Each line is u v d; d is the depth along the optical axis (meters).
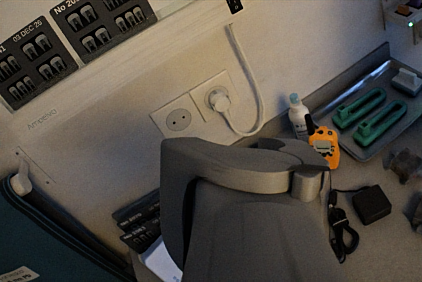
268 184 0.140
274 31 0.604
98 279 0.616
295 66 0.662
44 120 0.461
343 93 0.704
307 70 0.679
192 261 0.107
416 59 0.824
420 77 0.637
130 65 0.473
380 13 0.685
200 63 0.580
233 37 0.579
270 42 0.612
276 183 0.140
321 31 0.645
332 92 0.724
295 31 0.621
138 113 0.582
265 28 0.593
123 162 0.620
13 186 0.457
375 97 0.672
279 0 0.576
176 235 0.183
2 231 0.473
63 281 0.575
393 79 0.661
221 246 0.101
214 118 0.649
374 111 0.644
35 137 0.468
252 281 0.076
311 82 0.700
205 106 0.616
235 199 0.136
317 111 0.698
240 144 0.691
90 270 0.594
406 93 0.637
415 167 0.476
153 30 0.461
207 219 0.131
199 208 0.141
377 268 0.409
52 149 0.551
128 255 0.761
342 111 0.632
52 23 0.413
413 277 0.375
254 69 0.628
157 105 0.588
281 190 0.141
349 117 0.643
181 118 0.609
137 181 0.655
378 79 0.708
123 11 0.438
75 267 0.577
